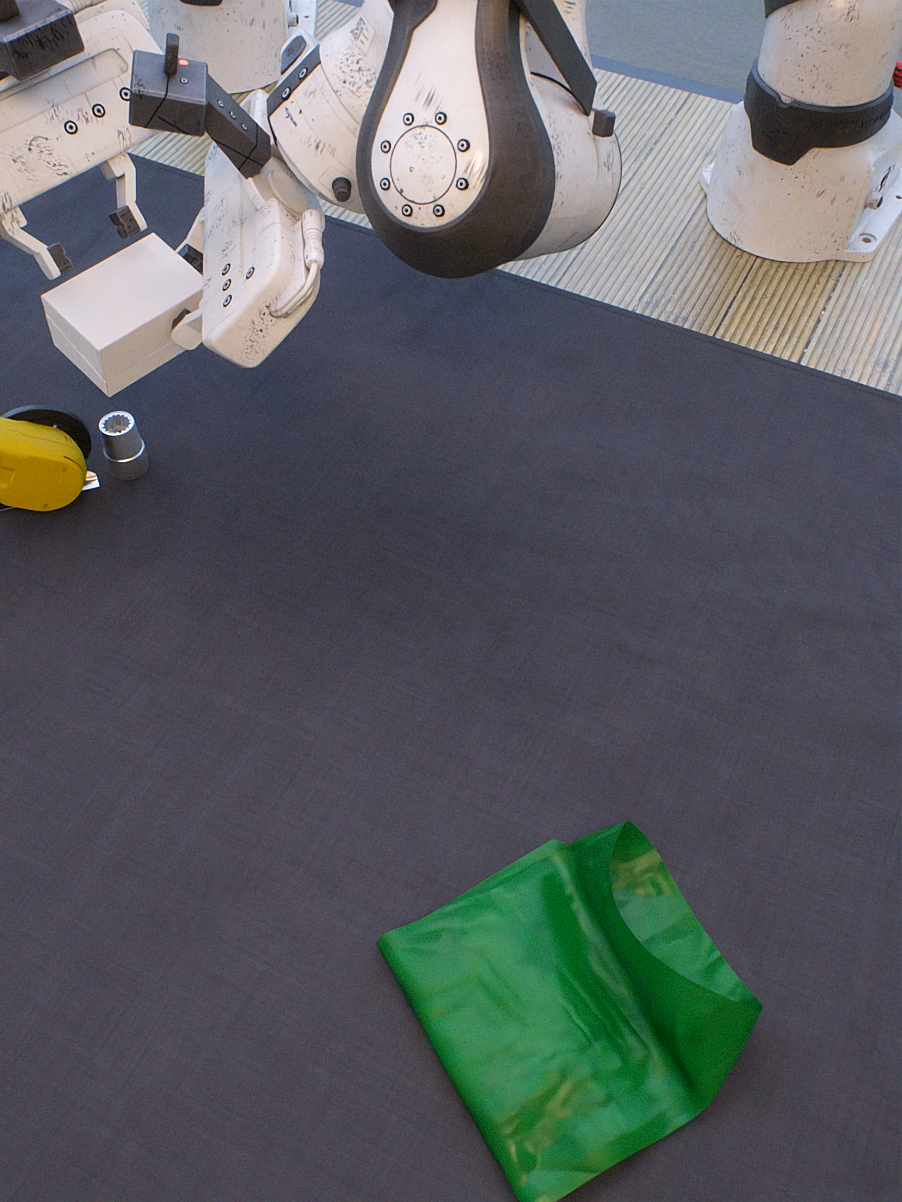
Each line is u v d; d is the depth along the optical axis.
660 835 0.706
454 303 1.009
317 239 0.667
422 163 0.541
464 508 0.865
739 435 0.913
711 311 1.006
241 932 0.668
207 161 0.789
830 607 0.811
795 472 0.889
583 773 0.731
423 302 1.009
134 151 1.150
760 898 0.682
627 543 0.845
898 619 0.805
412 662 0.781
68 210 1.088
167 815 0.712
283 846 0.700
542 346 0.975
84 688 0.767
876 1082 0.619
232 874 0.689
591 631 0.797
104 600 0.811
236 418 0.921
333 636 0.794
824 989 0.649
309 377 0.951
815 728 0.752
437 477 0.884
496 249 0.563
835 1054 0.628
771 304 1.012
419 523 0.856
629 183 1.121
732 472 0.889
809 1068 0.624
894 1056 0.628
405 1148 0.599
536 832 0.706
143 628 0.797
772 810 0.716
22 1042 0.630
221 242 0.721
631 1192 0.587
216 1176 0.590
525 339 0.980
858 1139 0.602
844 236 1.032
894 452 0.902
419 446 0.904
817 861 0.696
